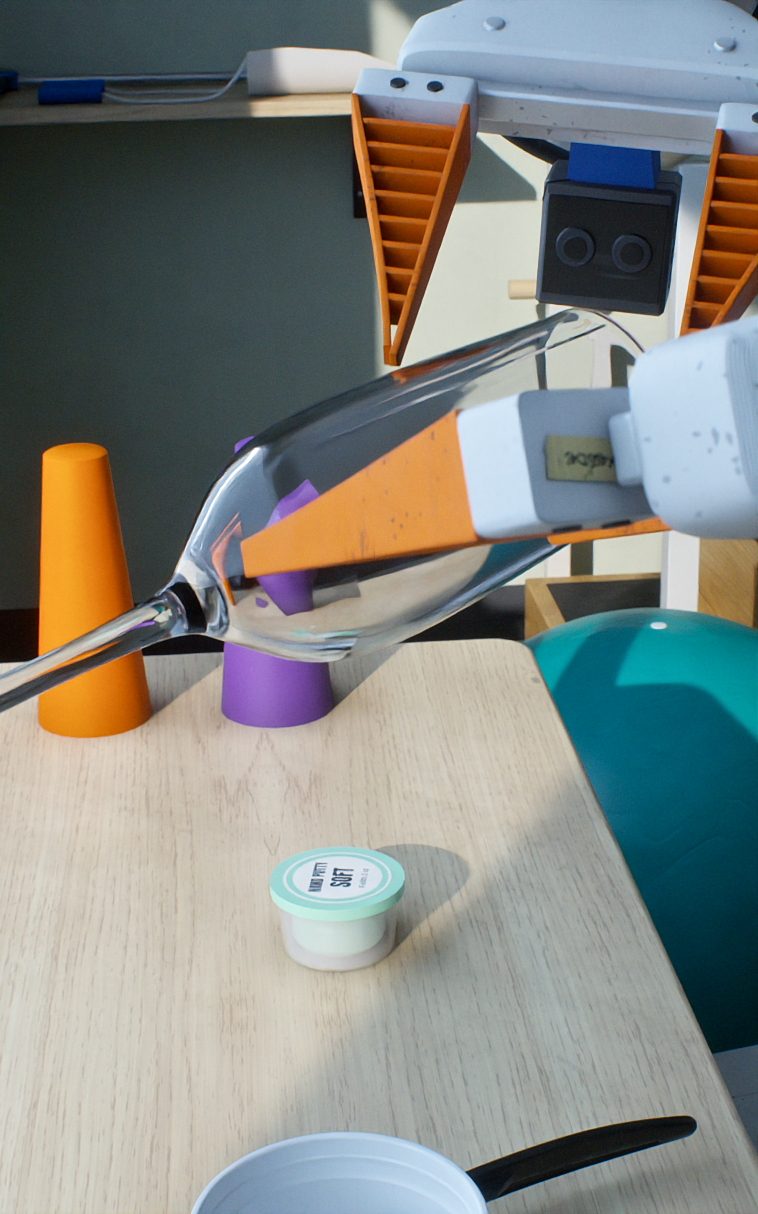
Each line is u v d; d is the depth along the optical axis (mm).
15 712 1285
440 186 511
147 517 3353
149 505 3346
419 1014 923
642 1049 891
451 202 523
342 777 1178
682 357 261
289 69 2851
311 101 2800
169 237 3200
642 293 623
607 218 614
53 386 3264
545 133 554
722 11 544
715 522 263
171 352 3263
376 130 530
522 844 1089
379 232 502
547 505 264
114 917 1019
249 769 1192
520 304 3289
